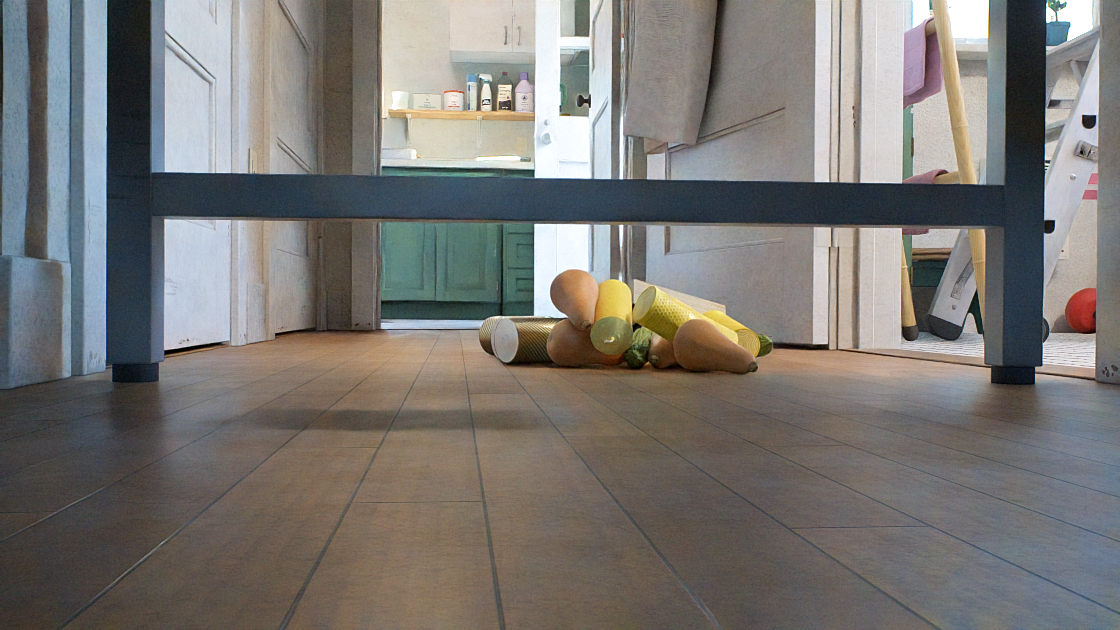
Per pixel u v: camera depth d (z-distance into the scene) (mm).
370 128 3506
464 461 566
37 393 970
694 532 392
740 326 1556
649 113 2533
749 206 1151
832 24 2085
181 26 1688
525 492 474
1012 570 338
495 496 463
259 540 374
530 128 6678
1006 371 1179
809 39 2087
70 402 885
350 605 294
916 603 300
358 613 286
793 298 2142
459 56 6469
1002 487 496
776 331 2208
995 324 1190
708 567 339
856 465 562
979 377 1291
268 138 2405
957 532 395
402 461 565
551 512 428
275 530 390
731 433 700
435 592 308
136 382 1112
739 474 529
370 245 3510
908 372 1382
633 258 3603
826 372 1370
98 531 387
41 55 1120
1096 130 2392
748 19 2357
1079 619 285
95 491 468
